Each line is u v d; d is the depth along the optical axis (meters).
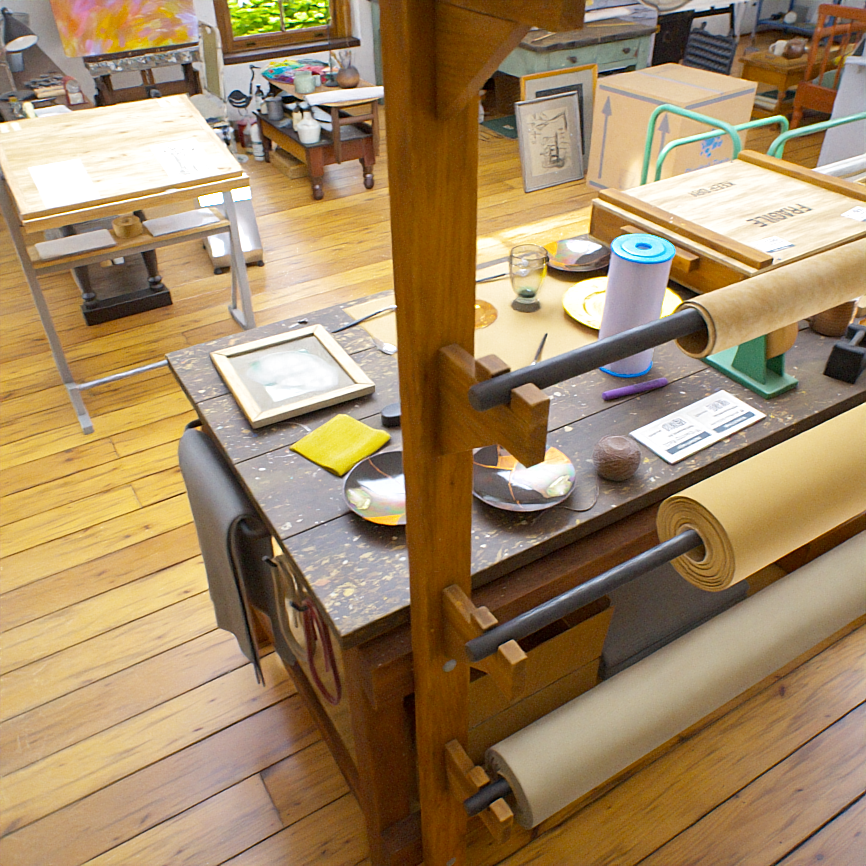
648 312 1.460
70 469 2.743
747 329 0.809
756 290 0.818
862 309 1.702
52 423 2.961
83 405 2.923
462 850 1.484
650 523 1.329
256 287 3.816
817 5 7.779
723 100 4.208
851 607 1.395
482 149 5.390
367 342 1.674
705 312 0.790
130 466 2.749
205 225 3.071
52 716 1.972
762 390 1.479
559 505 1.261
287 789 1.810
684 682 1.248
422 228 0.709
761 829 1.717
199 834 1.732
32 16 4.951
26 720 1.964
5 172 2.576
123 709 1.984
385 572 1.154
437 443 0.866
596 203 1.960
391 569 1.158
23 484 2.684
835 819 1.732
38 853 1.707
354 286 3.804
